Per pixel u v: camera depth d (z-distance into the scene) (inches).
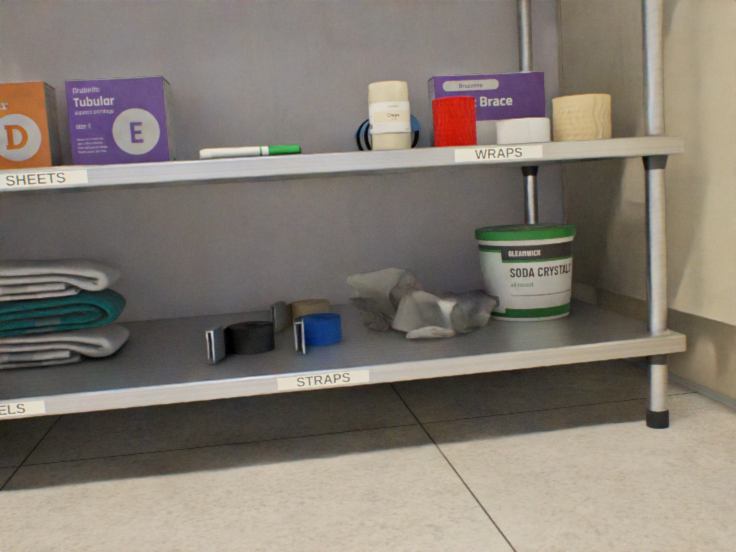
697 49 42.16
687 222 44.57
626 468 37.33
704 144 42.27
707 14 40.96
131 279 57.80
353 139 59.34
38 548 32.25
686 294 45.27
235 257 58.90
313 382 38.45
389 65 59.14
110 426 49.27
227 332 44.00
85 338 43.49
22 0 54.28
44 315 42.89
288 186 58.94
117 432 47.92
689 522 31.18
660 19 40.01
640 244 50.26
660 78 40.36
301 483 37.96
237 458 42.05
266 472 39.71
